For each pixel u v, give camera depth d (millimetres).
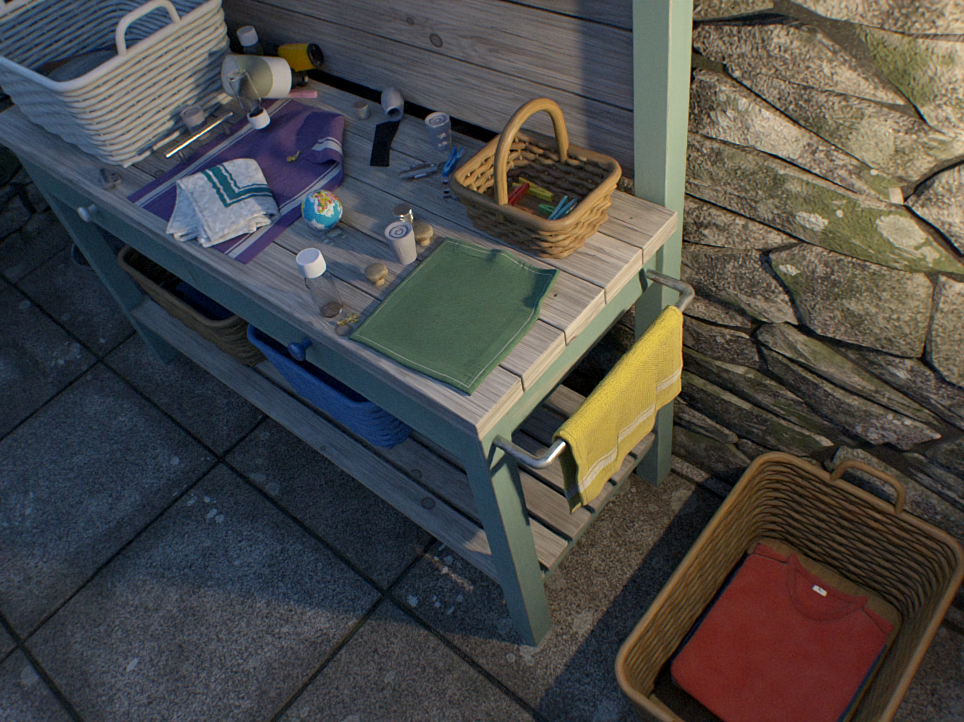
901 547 1417
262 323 1355
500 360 1026
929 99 924
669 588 1356
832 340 1306
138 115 1439
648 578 1642
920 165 993
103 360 2349
